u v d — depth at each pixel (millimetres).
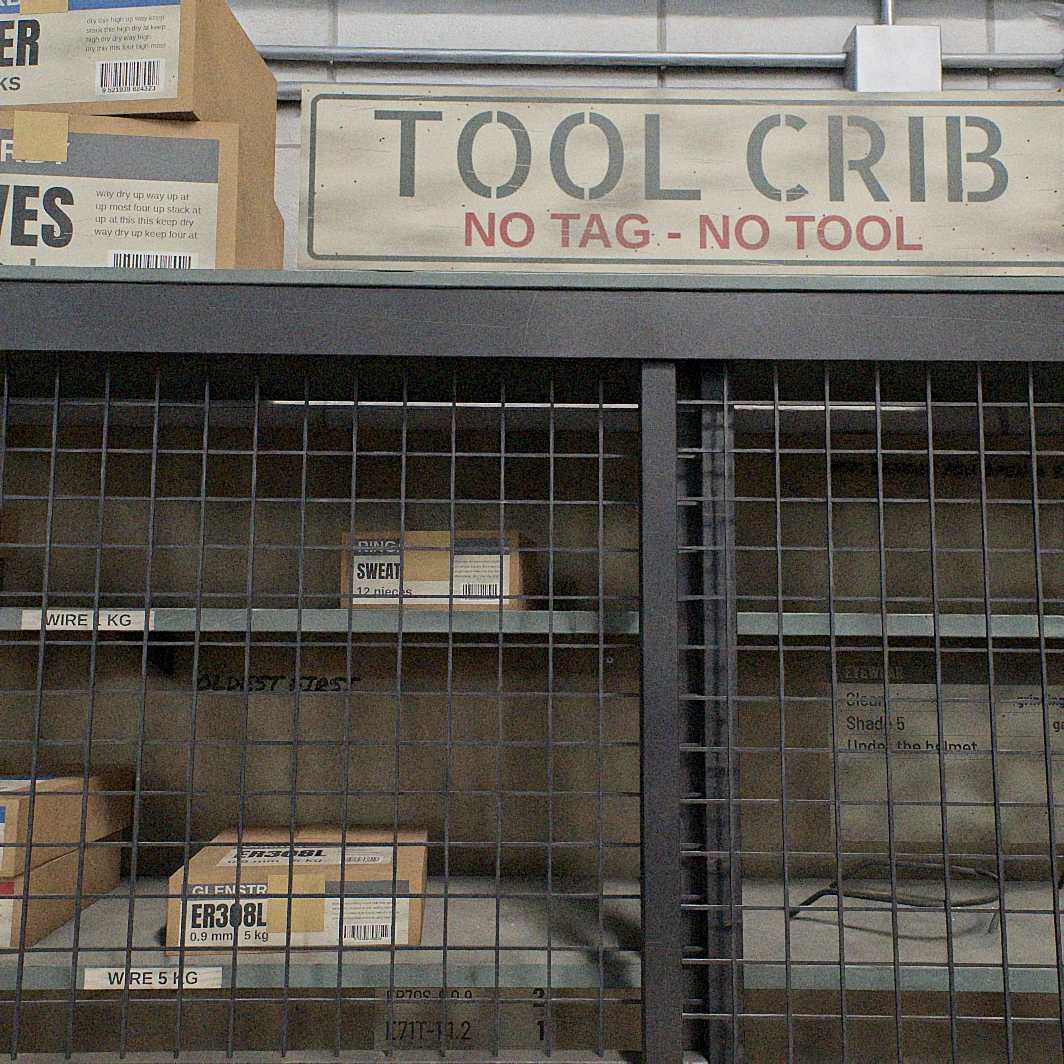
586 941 846
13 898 742
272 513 1112
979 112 765
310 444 1120
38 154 896
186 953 805
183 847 1072
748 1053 1058
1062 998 714
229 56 978
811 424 1142
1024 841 1084
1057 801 1089
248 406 783
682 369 807
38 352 776
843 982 713
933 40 1144
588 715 1093
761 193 756
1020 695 1101
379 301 746
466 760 1086
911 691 1100
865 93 766
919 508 1122
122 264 891
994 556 1117
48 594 765
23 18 924
